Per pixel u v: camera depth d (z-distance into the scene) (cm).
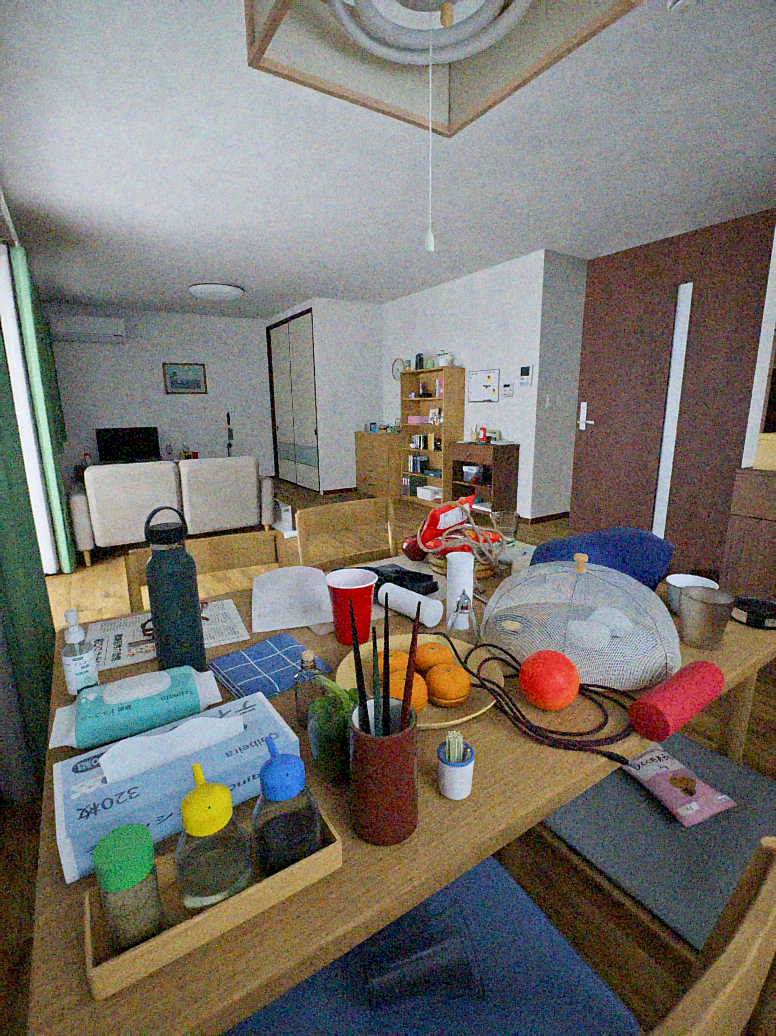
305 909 39.8
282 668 75.9
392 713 49.2
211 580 318.3
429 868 43.4
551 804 51.7
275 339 704.6
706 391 253.8
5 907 108.0
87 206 304.9
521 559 112.4
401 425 565.2
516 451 453.7
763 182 279.9
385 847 45.5
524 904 65.8
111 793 46.1
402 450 572.5
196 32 163.9
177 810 46.7
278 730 55.1
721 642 83.9
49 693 130.3
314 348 587.9
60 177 265.5
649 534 102.7
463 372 501.8
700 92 198.2
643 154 249.1
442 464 509.9
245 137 230.4
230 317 688.0
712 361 249.4
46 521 317.7
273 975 35.2
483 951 59.5
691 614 81.1
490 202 309.1
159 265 435.1
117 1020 32.3
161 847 45.6
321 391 595.8
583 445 321.1
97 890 38.7
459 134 230.3
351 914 39.4
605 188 289.2
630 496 297.8
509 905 65.5
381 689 70.8
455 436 511.7
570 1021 52.6
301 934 37.9
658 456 279.7
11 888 112.4
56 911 39.6
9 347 293.3
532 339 425.8
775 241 209.3
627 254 279.1
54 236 356.1
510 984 56.0
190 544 123.1
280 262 433.0
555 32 74.1
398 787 44.4
